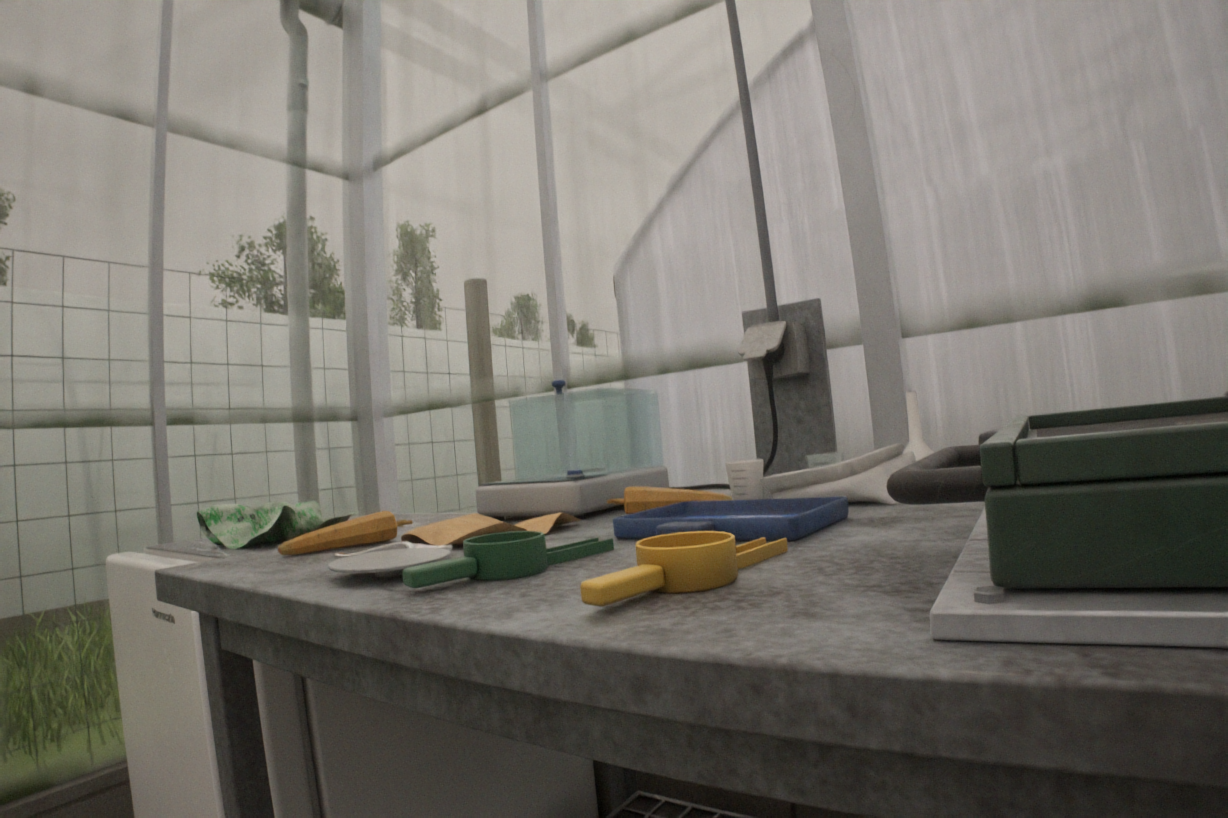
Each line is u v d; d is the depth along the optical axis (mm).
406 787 801
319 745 713
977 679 186
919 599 276
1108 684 166
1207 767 151
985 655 200
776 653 231
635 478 828
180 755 806
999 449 225
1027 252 1933
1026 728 177
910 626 241
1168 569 193
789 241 2383
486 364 2425
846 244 2265
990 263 1997
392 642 342
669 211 2668
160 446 1171
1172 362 1710
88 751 2060
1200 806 175
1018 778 205
